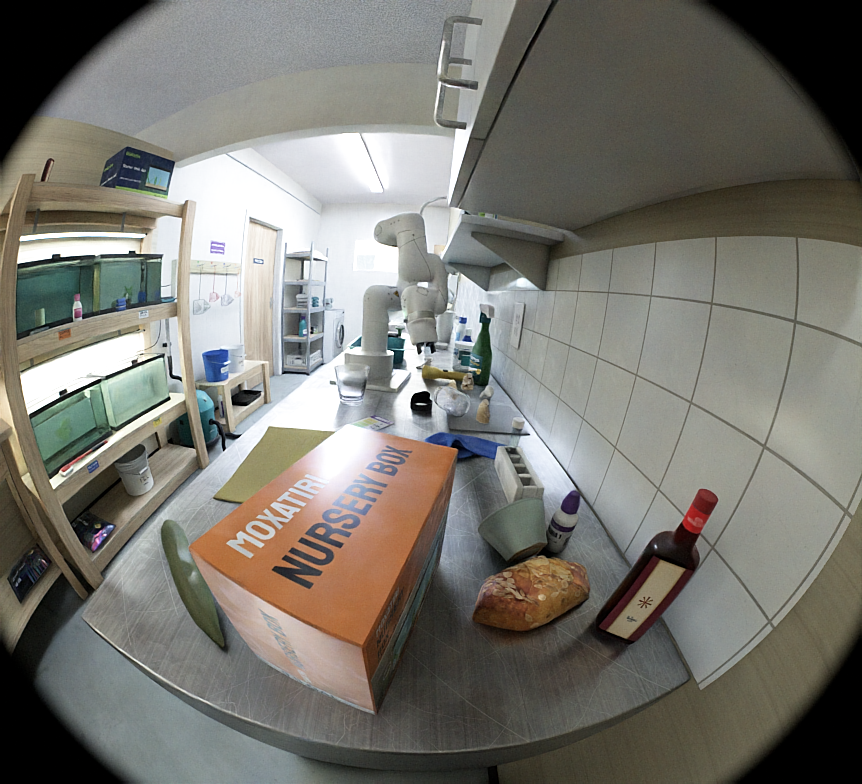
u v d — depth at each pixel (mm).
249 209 2407
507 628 232
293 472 205
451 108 1188
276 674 161
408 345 1676
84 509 887
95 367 1035
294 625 106
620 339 387
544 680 177
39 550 379
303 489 189
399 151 2451
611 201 323
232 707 115
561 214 445
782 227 99
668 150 150
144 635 135
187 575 197
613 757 142
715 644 127
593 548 340
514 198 416
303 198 3607
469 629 235
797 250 89
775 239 110
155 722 255
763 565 115
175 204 1077
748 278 156
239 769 261
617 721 156
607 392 418
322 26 604
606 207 351
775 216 102
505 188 378
